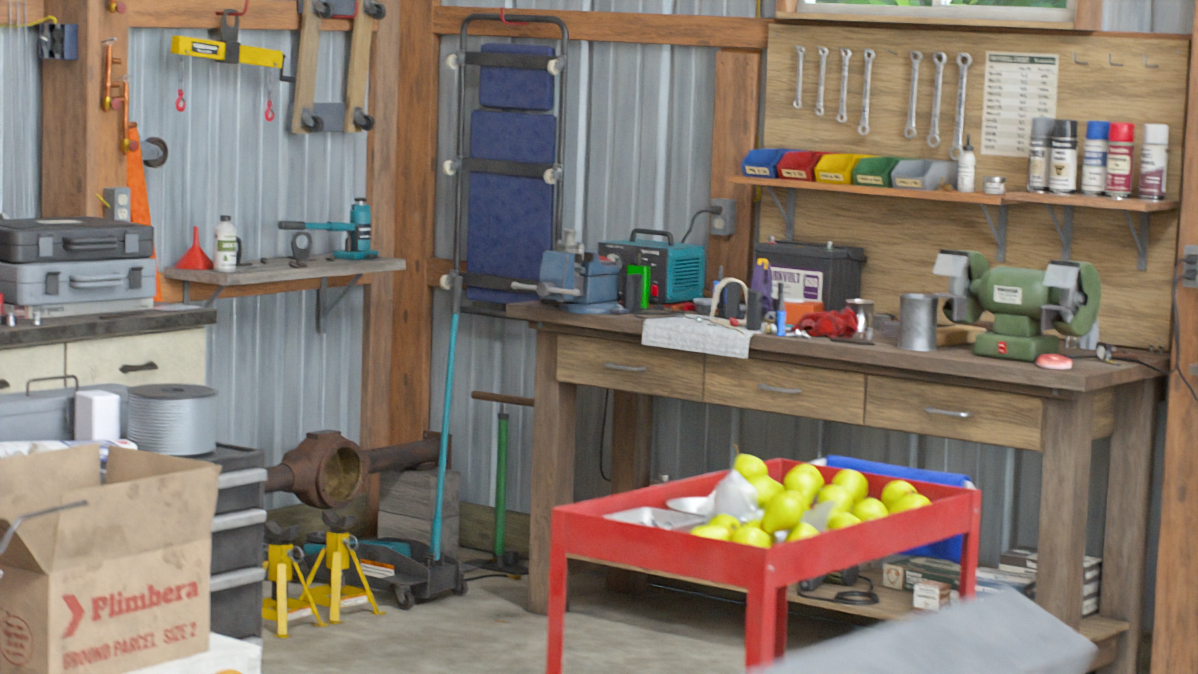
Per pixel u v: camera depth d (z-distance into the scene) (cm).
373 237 821.2
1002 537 709.3
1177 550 658.9
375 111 815.8
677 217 765.9
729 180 723.1
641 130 771.2
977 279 654.1
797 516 441.3
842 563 441.9
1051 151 670.0
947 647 186.6
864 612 671.2
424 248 821.7
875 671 178.7
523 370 806.7
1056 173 668.2
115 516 467.5
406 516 801.4
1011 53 688.9
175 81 749.4
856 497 485.3
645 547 436.3
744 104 743.7
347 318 821.9
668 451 775.2
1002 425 639.9
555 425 727.9
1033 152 675.1
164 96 746.8
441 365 826.6
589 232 786.2
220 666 492.7
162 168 749.3
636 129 772.6
